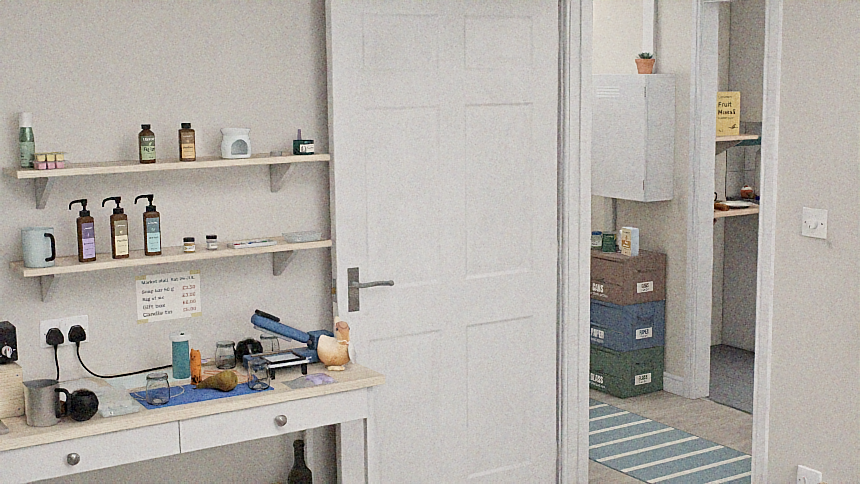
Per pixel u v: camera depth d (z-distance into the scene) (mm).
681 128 5993
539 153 4297
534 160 4289
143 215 3546
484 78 4128
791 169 3520
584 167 4429
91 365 3656
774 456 3678
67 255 3575
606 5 6390
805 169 3475
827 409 3487
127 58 3599
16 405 3232
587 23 4353
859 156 3311
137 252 3630
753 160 7216
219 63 3759
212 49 3741
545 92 4278
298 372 3666
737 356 6956
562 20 4344
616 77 6070
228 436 3378
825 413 3494
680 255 6081
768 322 3629
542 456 4481
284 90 3891
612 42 6376
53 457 3114
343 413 3573
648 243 6278
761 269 3639
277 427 3459
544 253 4366
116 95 3595
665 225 6155
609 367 6163
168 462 3832
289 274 3983
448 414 4222
